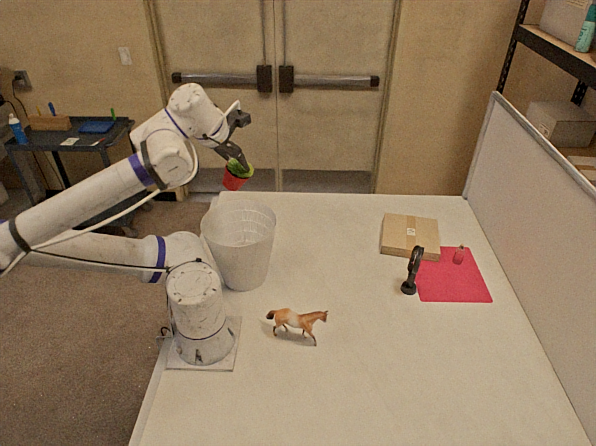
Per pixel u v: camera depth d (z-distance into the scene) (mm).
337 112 3034
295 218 1959
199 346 1268
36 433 1856
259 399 1229
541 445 1126
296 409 1206
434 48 2626
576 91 2082
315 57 2792
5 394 2004
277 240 1827
